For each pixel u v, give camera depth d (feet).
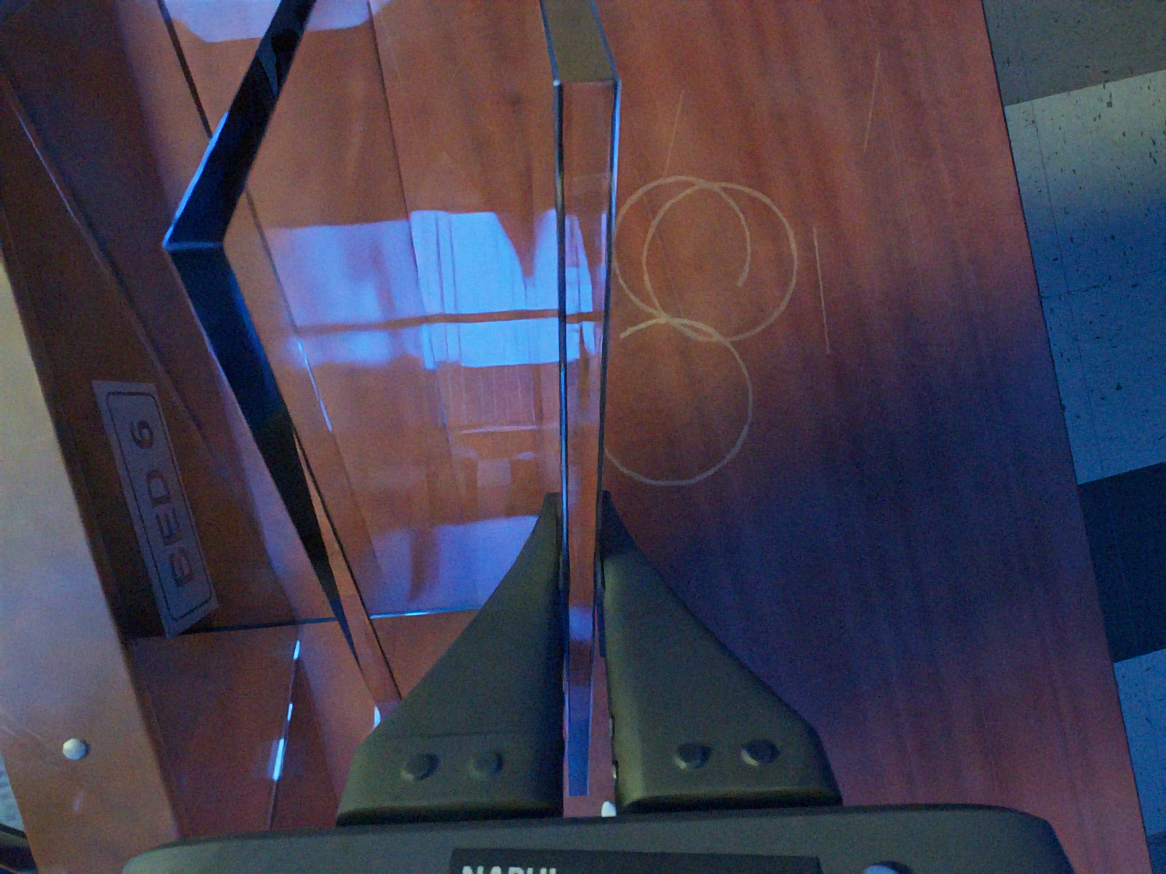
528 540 0.562
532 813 0.368
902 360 1.152
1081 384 3.966
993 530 1.180
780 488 1.147
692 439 1.131
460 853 0.318
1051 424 1.179
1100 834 1.225
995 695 1.196
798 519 1.152
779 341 1.134
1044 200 3.894
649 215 1.107
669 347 1.120
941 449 1.166
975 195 1.148
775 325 1.132
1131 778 1.224
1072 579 1.196
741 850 0.317
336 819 0.367
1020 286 1.162
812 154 1.123
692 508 1.137
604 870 0.310
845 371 1.146
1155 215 3.951
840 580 1.163
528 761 0.382
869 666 1.175
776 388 1.138
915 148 1.136
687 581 1.142
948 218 1.146
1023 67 3.846
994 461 1.174
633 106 1.096
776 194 1.122
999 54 3.831
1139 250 3.954
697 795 0.365
